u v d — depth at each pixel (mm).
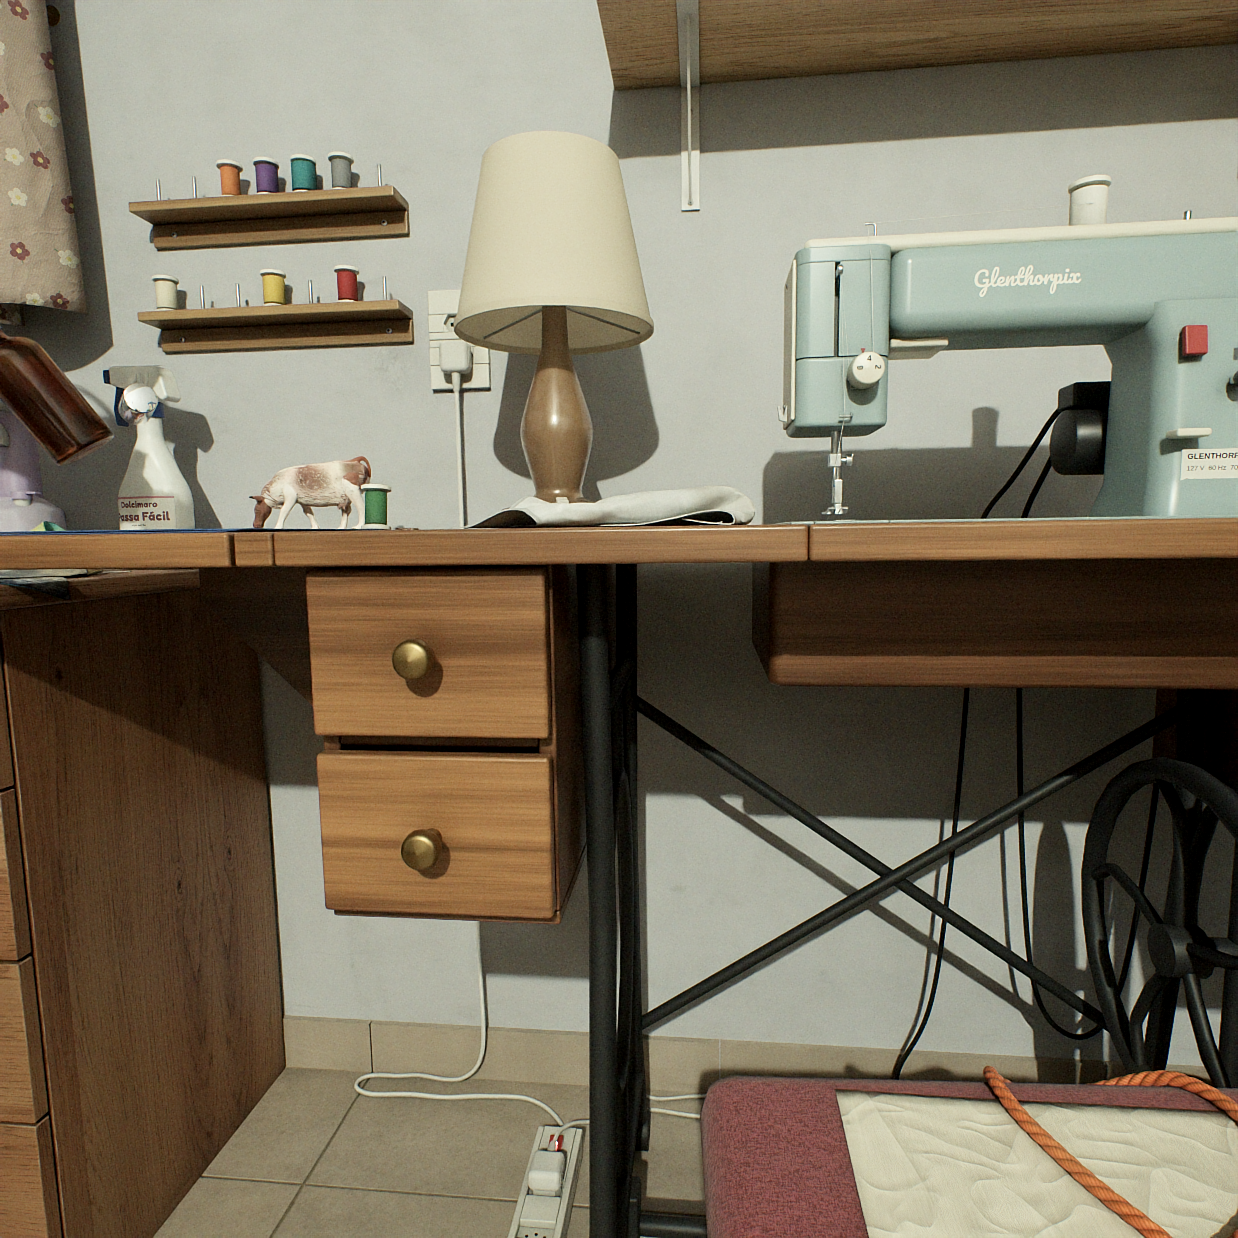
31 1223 724
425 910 522
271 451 1041
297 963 1125
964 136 908
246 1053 1036
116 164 1019
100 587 782
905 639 575
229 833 1000
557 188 713
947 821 1002
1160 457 606
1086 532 437
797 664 586
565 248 710
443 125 969
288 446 1038
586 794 604
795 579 579
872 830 1014
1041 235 602
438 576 494
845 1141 411
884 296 615
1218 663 554
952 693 983
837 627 579
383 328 998
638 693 1026
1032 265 599
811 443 966
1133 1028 750
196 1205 902
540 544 471
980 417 942
